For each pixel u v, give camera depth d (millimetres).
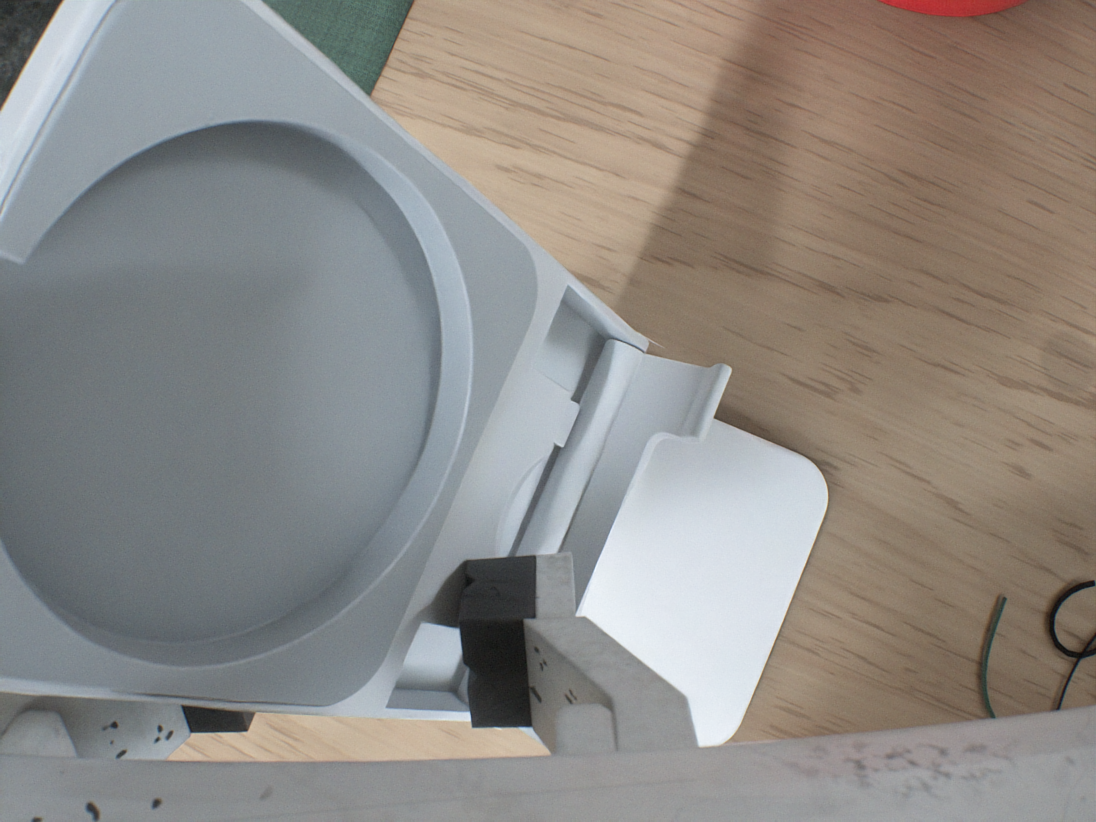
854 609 181
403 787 65
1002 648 179
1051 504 183
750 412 187
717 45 199
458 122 198
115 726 95
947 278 190
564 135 197
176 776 66
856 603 181
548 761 68
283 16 203
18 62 202
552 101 198
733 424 187
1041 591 180
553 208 195
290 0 203
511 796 63
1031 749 64
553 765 67
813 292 190
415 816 61
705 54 199
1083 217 191
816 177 194
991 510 183
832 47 198
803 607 181
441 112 199
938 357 188
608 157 196
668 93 198
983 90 196
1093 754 62
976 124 195
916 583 181
